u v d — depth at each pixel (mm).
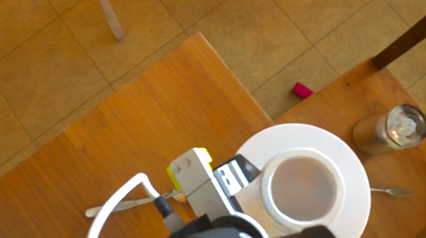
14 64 1289
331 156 389
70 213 480
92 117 501
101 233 475
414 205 754
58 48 1298
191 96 506
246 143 403
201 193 273
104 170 489
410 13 1313
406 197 757
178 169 278
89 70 1283
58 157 492
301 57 1286
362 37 1297
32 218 479
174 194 480
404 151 773
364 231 746
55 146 495
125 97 506
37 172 489
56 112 1258
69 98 1266
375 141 677
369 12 1314
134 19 1314
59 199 483
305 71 1277
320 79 1272
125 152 493
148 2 1325
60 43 1301
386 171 766
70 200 483
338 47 1291
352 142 777
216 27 1307
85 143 495
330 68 1279
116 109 503
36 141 1241
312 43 1295
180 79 510
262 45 1295
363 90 796
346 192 378
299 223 312
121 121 500
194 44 518
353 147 775
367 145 720
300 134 399
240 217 260
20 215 480
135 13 1318
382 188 760
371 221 749
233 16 1314
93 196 483
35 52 1296
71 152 493
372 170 767
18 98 1267
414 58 1283
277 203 372
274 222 325
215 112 502
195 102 504
